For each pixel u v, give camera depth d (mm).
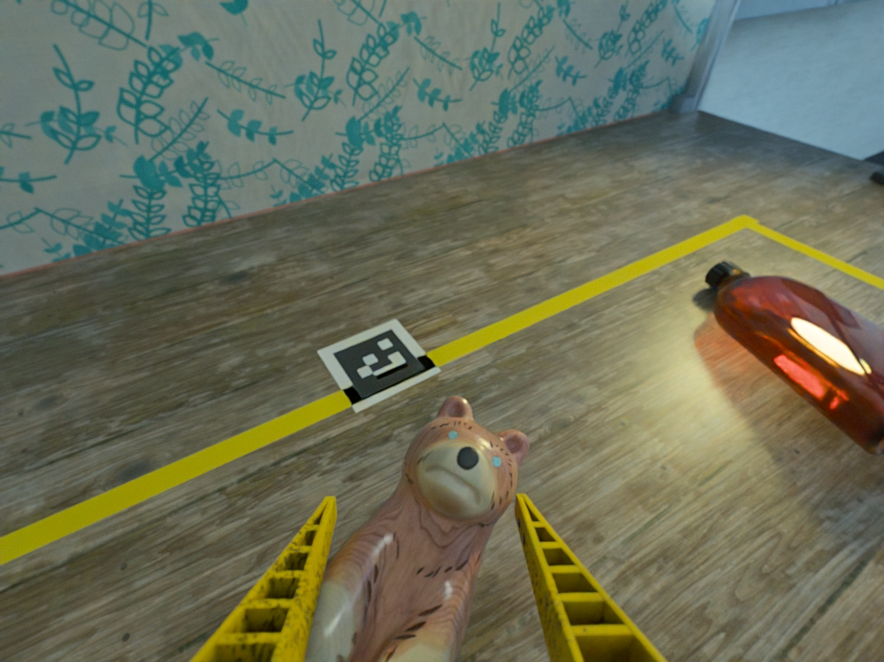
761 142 761
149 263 498
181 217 535
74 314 435
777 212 584
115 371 381
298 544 159
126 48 421
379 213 581
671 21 753
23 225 460
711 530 283
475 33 589
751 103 1360
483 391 365
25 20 378
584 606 134
